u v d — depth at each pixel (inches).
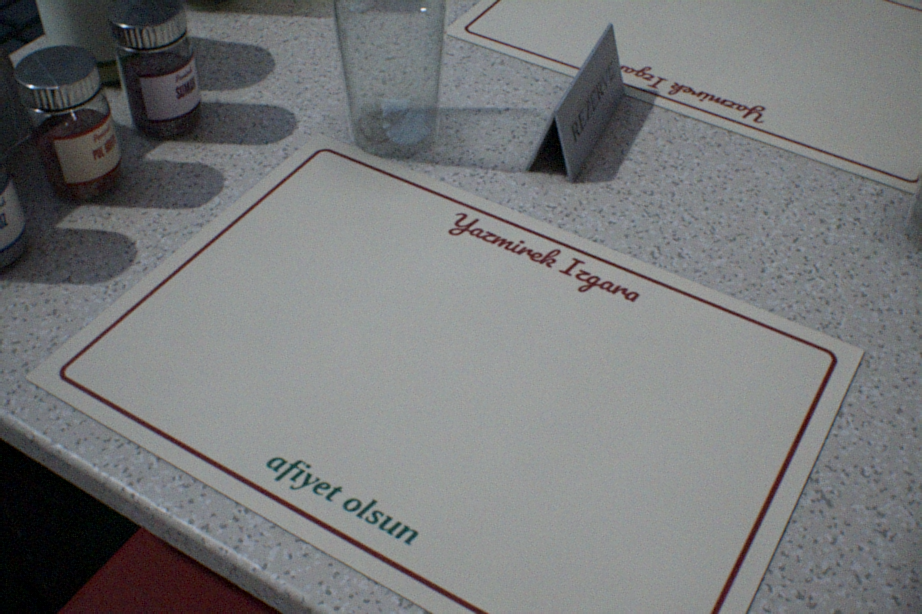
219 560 18.57
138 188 25.41
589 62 26.21
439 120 27.66
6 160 26.11
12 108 25.79
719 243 24.40
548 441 20.13
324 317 22.37
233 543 18.43
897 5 32.57
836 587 18.03
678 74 29.41
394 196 25.31
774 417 20.66
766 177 26.22
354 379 21.15
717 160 26.67
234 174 25.87
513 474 19.57
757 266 23.86
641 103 28.42
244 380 21.07
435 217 24.78
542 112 28.01
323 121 27.53
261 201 25.07
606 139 27.21
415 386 21.05
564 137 25.13
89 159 24.17
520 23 31.21
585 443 20.12
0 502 31.57
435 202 25.18
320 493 19.18
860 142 27.30
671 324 22.43
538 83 29.01
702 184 25.96
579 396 20.95
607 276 23.46
